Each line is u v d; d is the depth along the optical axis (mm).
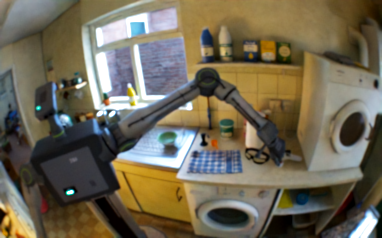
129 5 1239
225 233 1356
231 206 1069
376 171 896
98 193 664
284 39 1062
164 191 1396
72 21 1405
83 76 1698
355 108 608
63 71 1761
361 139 654
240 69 1269
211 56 1176
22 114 1508
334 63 595
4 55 938
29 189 447
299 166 974
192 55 1317
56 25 1474
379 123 956
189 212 1417
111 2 1231
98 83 1837
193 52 1304
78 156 572
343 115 655
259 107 1353
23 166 449
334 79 624
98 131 661
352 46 836
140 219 1708
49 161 504
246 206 1061
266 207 1066
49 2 835
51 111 467
